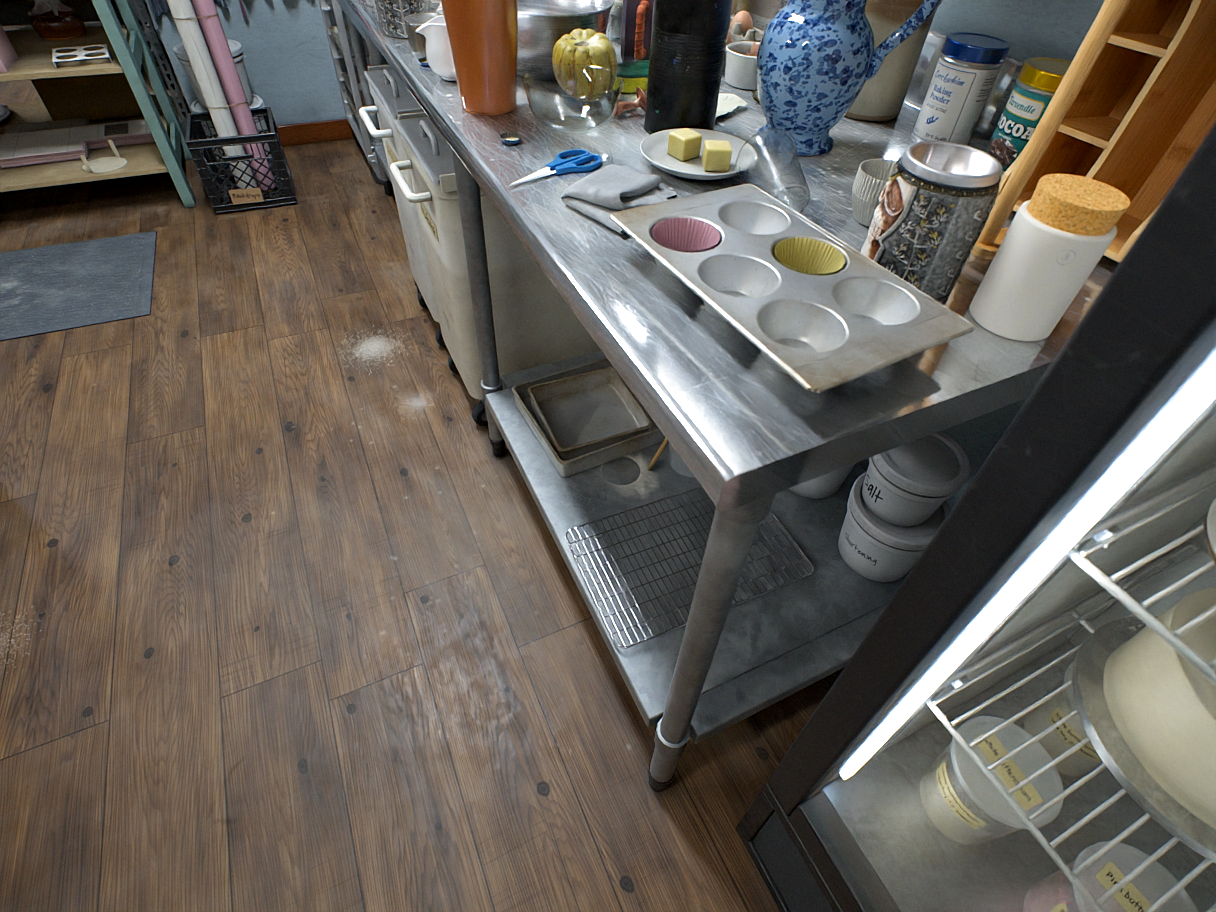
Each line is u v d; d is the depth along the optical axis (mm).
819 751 714
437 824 1067
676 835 1073
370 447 1663
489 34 833
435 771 1124
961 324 529
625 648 1035
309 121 2969
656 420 517
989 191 551
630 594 1122
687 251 596
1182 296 290
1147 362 310
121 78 2743
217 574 1378
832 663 1050
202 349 1909
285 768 1116
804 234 628
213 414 1719
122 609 1310
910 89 1039
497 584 1395
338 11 2275
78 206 2482
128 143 2520
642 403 534
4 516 1455
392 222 2518
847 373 475
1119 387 325
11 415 1679
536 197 734
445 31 948
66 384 1773
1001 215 631
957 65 834
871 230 623
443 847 1044
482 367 1446
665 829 1079
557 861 1039
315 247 2355
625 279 618
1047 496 378
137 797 1073
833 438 476
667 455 1365
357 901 988
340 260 2300
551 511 1243
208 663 1240
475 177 822
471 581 1397
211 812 1063
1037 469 379
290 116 2923
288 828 1052
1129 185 729
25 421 1666
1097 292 646
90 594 1330
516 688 1235
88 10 2478
